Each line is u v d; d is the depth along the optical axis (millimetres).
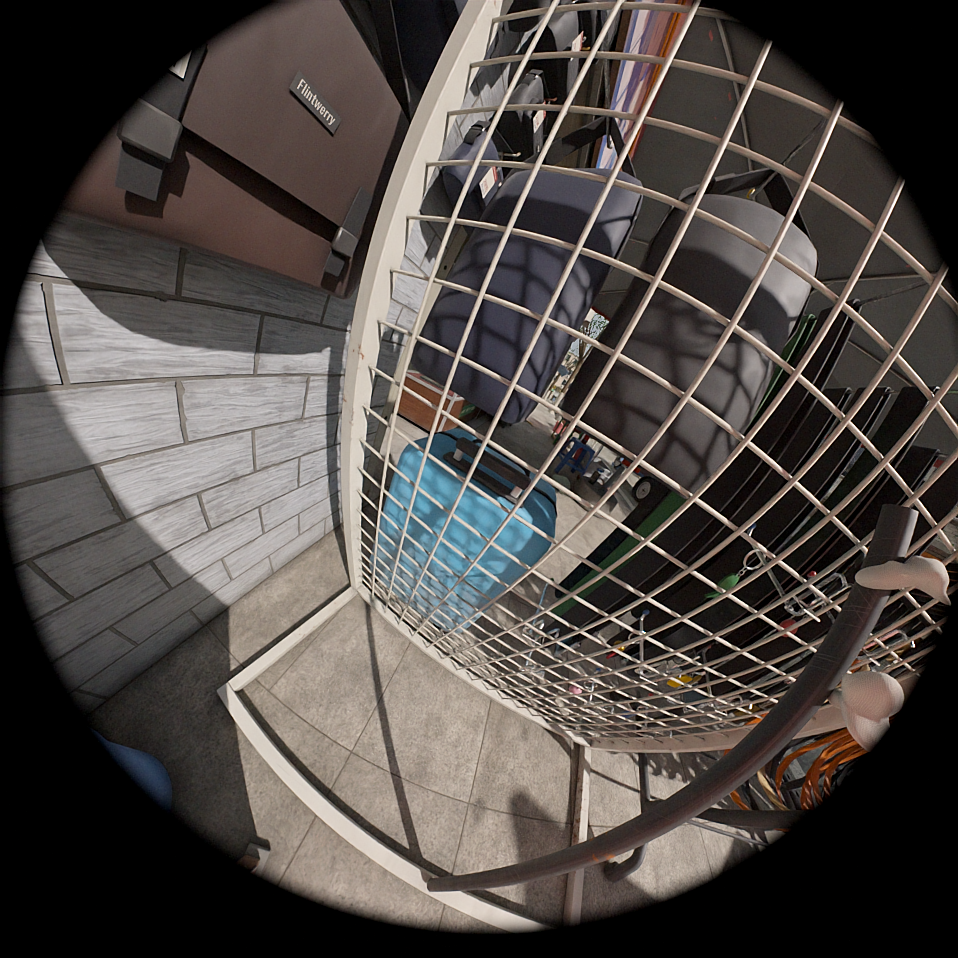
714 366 125
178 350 132
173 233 58
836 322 88
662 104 375
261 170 74
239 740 140
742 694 272
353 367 200
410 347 172
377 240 142
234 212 82
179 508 182
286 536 440
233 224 86
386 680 364
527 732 351
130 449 112
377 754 227
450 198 319
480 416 3064
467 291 140
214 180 59
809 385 65
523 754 301
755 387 116
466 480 188
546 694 458
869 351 520
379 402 587
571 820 178
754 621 203
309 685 280
